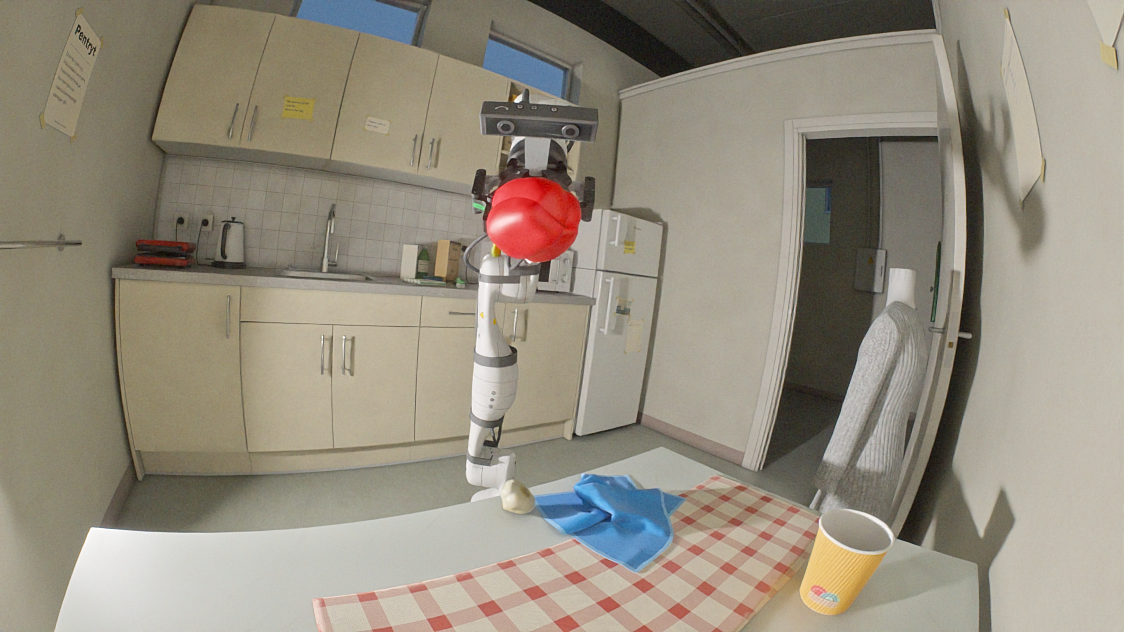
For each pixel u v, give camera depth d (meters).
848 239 3.667
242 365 1.318
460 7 2.198
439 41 2.168
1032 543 0.141
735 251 2.316
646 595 0.324
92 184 0.702
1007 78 0.333
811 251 4.045
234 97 1.313
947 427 1.007
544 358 2.241
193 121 1.217
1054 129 0.191
